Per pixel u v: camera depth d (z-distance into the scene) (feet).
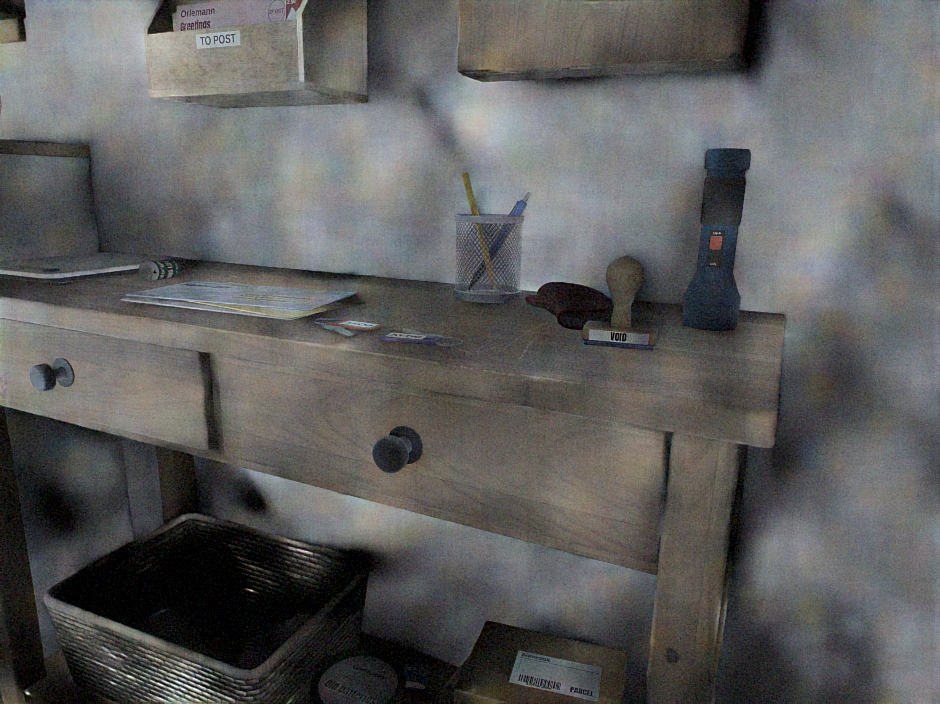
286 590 3.652
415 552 3.518
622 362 1.705
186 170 3.635
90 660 3.076
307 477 2.068
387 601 3.682
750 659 2.841
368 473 1.915
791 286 2.459
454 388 1.672
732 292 2.094
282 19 2.771
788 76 2.320
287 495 3.843
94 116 3.853
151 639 2.815
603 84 2.592
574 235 2.772
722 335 2.043
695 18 2.189
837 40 2.237
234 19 2.880
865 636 2.616
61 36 3.827
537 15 2.406
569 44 2.379
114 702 3.130
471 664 2.532
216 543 3.821
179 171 3.659
